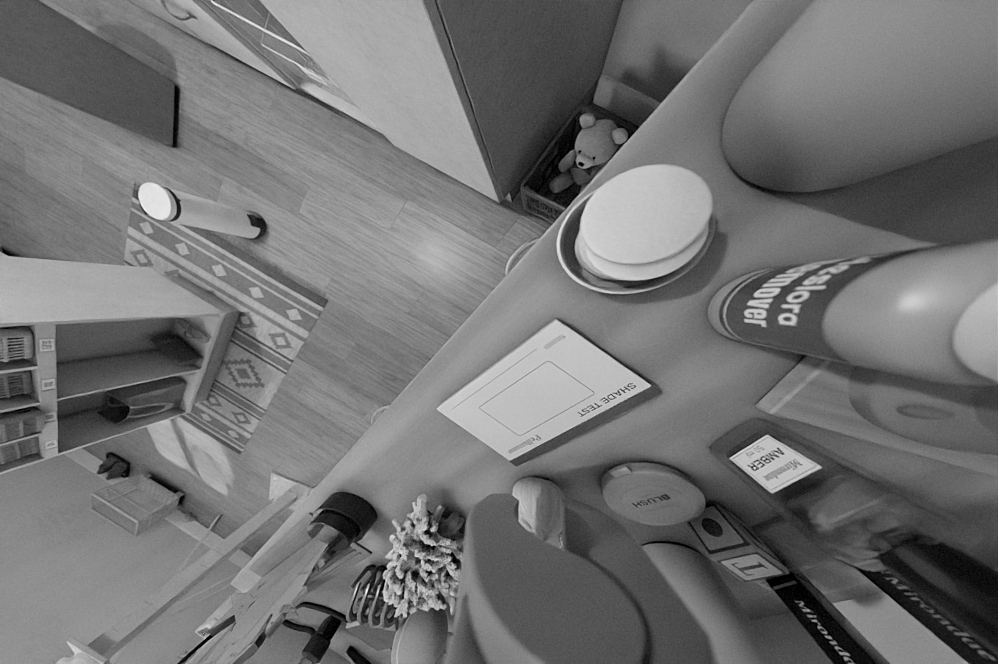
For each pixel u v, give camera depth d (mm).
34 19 674
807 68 74
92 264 986
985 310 52
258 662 371
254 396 1402
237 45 646
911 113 66
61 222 1311
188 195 834
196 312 1035
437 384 190
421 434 210
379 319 1061
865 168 87
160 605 1027
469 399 175
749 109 94
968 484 133
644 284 128
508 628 51
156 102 910
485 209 832
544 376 156
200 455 1744
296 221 1002
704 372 145
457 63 312
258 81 864
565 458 185
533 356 154
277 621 171
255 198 1011
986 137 71
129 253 1265
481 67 339
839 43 66
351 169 888
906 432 113
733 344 137
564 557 75
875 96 66
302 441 1440
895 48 58
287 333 1197
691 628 53
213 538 2061
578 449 180
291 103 863
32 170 1239
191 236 1141
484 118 418
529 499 167
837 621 123
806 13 76
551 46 408
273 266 1097
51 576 1583
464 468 211
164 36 888
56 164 1191
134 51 930
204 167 1018
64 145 1144
